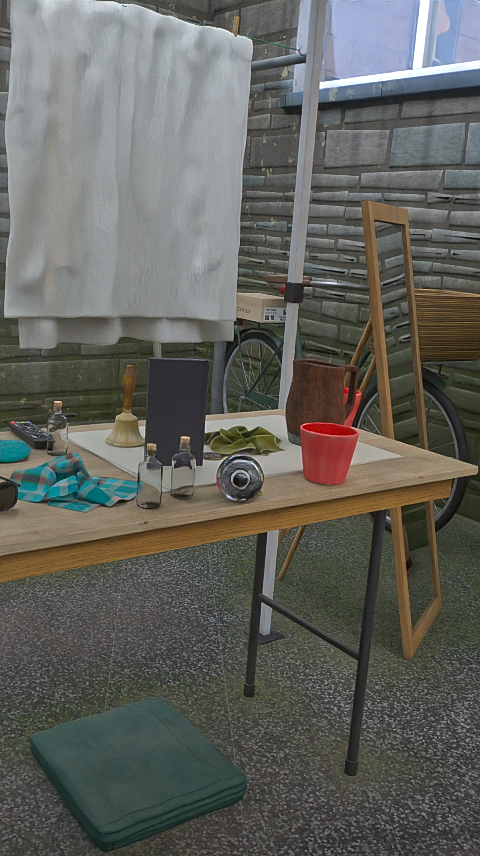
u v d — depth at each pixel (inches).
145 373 208.11
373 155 160.97
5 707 81.59
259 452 67.96
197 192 106.84
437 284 151.08
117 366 203.11
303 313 180.58
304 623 78.76
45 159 93.58
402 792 73.40
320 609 108.51
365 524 142.63
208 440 69.16
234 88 106.46
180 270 108.49
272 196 185.40
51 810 67.86
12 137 91.61
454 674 94.49
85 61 94.05
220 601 108.63
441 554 131.32
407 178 154.65
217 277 109.84
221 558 122.98
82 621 100.34
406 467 67.56
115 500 52.81
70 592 107.93
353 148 164.87
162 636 98.15
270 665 93.40
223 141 106.35
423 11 151.96
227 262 109.95
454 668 95.85
